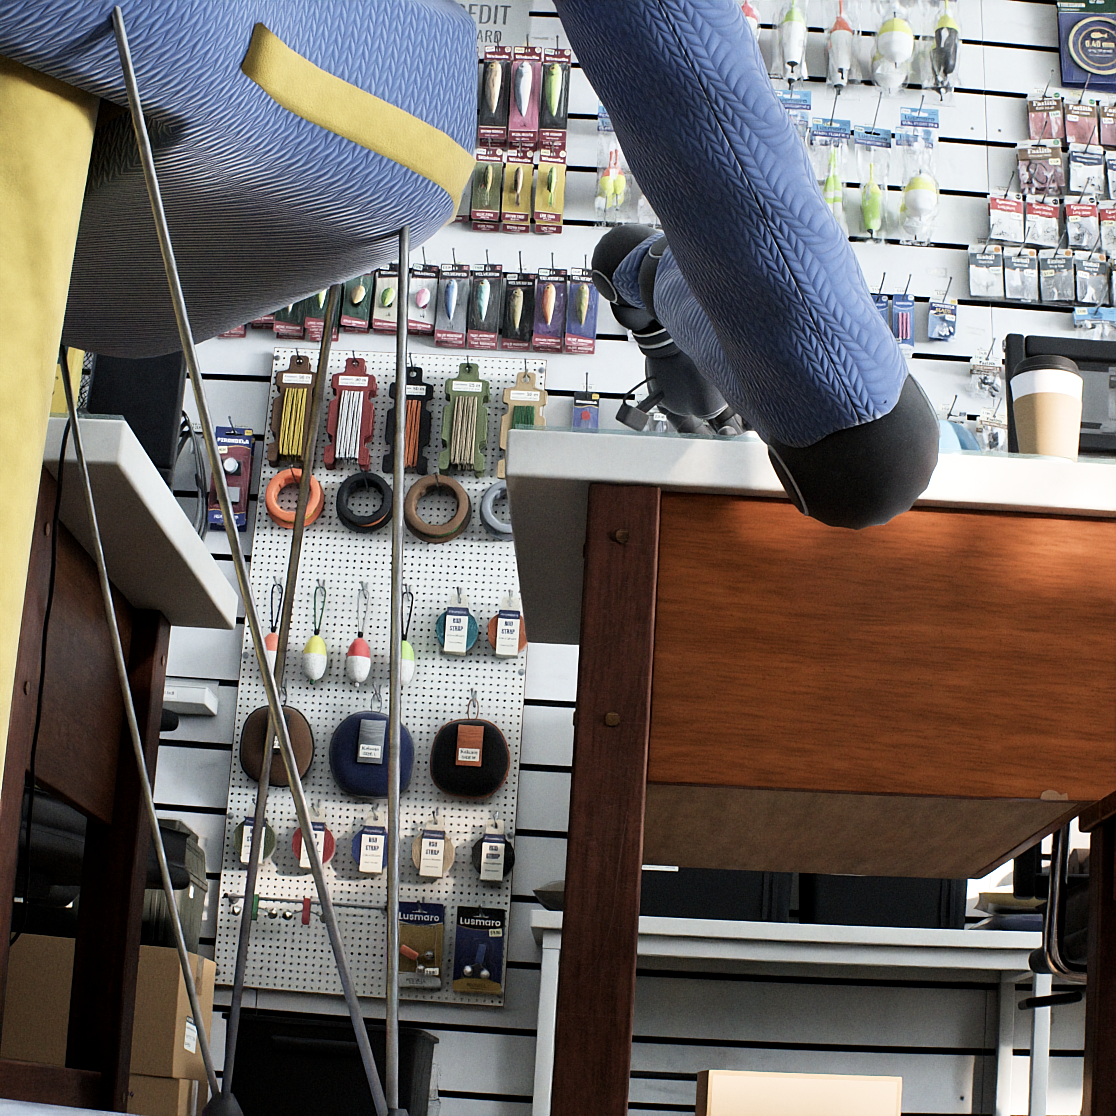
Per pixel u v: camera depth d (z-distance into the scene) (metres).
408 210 1.128
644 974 3.235
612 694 1.583
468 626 3.341
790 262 1.254
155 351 1.326
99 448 1.672
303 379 3.446
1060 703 1.586
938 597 1.613
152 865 2.539
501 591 3.388
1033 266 3.528
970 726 1.583
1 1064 1.649
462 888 3.250
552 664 3.369
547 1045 2.902
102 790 2.039
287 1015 3.227
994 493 1.618
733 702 1.593
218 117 1.020
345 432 3.417
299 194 1.090
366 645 3.327
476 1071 3.183
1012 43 3.686
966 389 3.490
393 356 3.510
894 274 3.554
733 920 2.994
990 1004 3.193
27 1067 1.730
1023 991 3.197
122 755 2.106
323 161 1.079
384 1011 3.213
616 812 1.556
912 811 1.651
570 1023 1.511
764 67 1.239
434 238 3.591
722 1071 1.937
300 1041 1.851
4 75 0.957
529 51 3.696
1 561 0.920
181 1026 2.834
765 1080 1.935
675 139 1.214
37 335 0.954
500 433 3.438
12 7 0.922
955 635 1.604
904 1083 3.161
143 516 1.811
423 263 3.577
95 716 2.000
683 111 1.206
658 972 3.235
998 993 3.183
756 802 1.647
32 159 0.962
